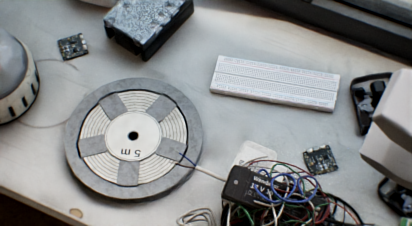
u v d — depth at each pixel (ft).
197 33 4.493
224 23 4.513
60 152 4.219
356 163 4.113
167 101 4.257
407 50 4.293
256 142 4.190
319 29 4.585
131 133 4.241
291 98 4.251
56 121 4.298
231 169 3.768
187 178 4.116
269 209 3.727
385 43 4.326
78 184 4.136
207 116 4.268
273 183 3.763
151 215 4.045
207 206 4.052
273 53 4.414
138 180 4.076
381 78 4.310
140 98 4.278
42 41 4.519
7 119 4.257
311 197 3.714
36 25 4.567
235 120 4.250
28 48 4.503
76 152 4.155
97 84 4.383
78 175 4.099
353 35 4.389
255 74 4.328
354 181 4.072
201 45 4.458
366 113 4.232
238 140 4.200
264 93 4.277
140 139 4.168
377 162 3.234
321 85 4.281
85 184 4.076
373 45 4.381
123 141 4.168
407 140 3.015
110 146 4.159
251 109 4.274
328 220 3.800
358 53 4.389
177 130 4.187
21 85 4.181
